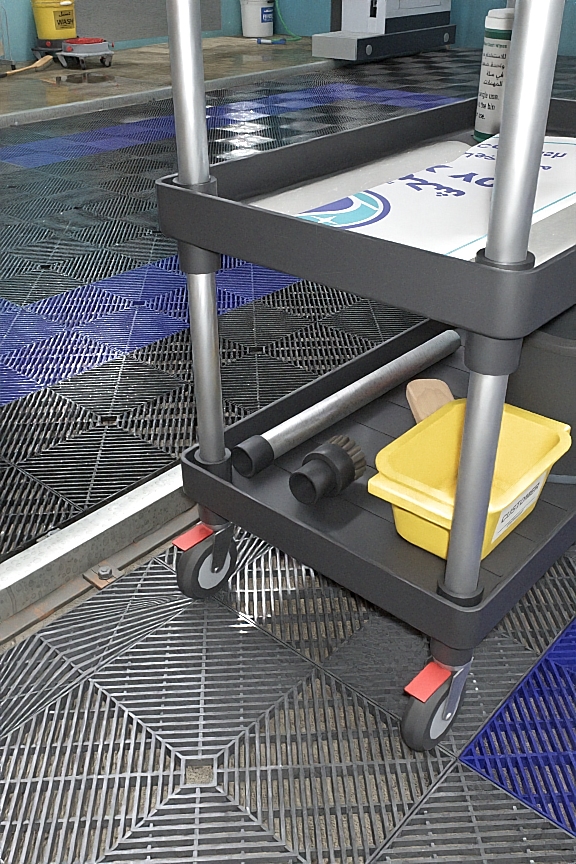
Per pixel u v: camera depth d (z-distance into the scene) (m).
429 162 1.028
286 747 0.916
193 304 0.909
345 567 0.881
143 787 0.890
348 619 1.102
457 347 1.357
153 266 2.232
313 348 1.786
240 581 1.155
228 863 0.803
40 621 1.107
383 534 0.961
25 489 1.371
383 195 0.922
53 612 1.120
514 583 0.840
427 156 1.040
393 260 0.676
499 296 0.623
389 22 5.479
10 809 0.849
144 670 1.008
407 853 0.807
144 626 1.073
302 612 1.117
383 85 4.827
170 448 1.443
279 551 1.207
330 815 0.849
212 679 1.001
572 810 0.843
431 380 1.191
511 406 1.022
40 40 5.847
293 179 1.006
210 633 1.060
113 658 1.028
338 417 1.157
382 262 0.684
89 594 1.151
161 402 1.616
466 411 0.718
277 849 0.815
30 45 6.057
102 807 0.850
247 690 0.982
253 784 0.892
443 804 0.850
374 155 1.110
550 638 1.072
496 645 1.038
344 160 1.067
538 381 0.992
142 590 1.134
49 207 2.728
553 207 0.883
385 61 5.755
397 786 0.876
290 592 1.126
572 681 1.005
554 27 0.548
